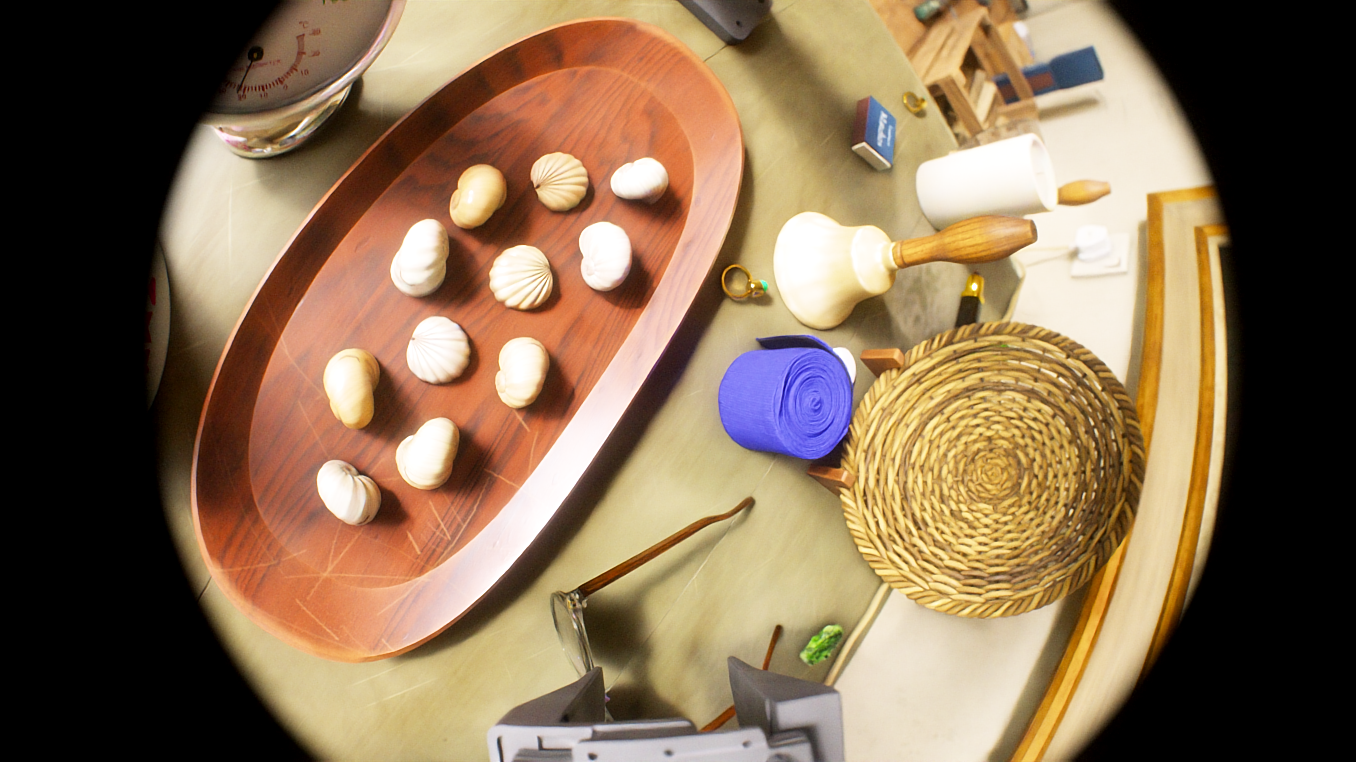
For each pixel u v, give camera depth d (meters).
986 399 0.339
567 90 0.243
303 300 0.179
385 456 0.199
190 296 0.154
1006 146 0.346
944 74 0.580
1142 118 0.644
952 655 0.372
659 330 0.266
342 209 0.183
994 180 0.356
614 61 0.255
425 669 0.209
